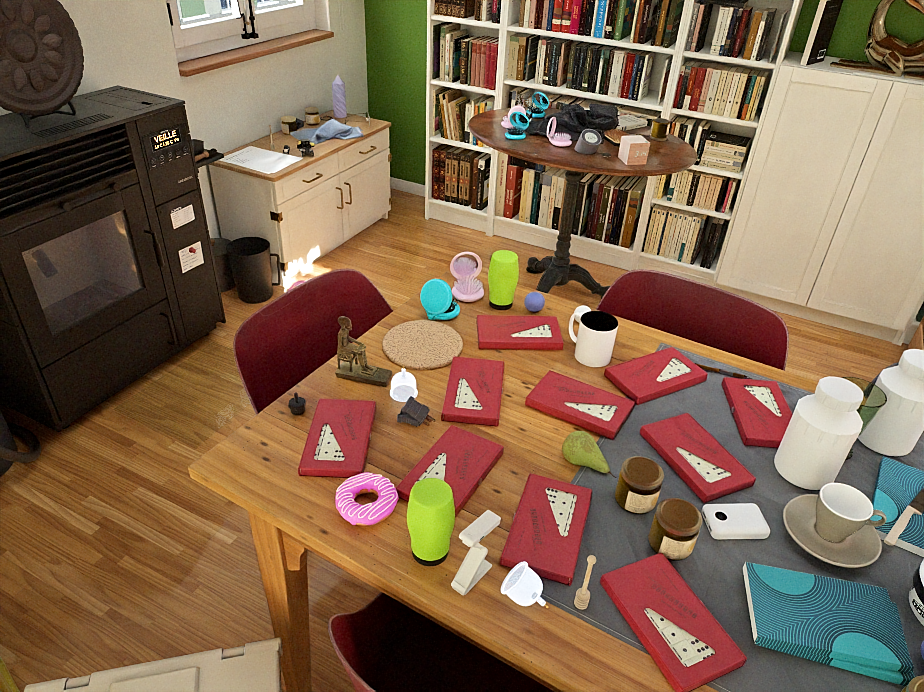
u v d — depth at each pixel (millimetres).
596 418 1323
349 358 1405
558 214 3482
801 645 938
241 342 1495
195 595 1849
